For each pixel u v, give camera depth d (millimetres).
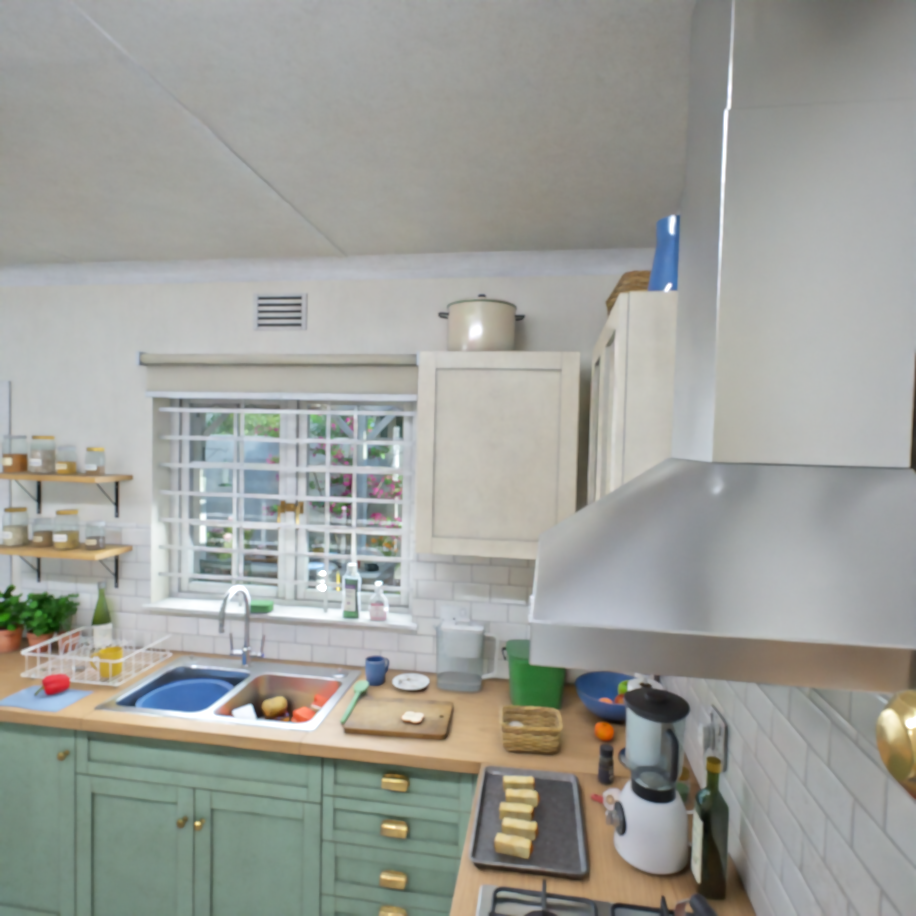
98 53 1112
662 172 1542
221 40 1067
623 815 1329
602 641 606
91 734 1979
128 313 2547
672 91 1189
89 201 1828
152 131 1395
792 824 1029
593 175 1569
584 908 1187
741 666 586
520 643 2182
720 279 741
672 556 657
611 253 2181
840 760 871
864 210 713
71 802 1999
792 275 728
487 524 2019
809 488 704
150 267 2485
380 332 2376
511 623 2330
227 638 2521
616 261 2206
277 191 1720
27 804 2036
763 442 739
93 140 1445
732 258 738
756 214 732
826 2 716
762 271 733
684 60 1092
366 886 1845
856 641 573
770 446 738
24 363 2635
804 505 688
